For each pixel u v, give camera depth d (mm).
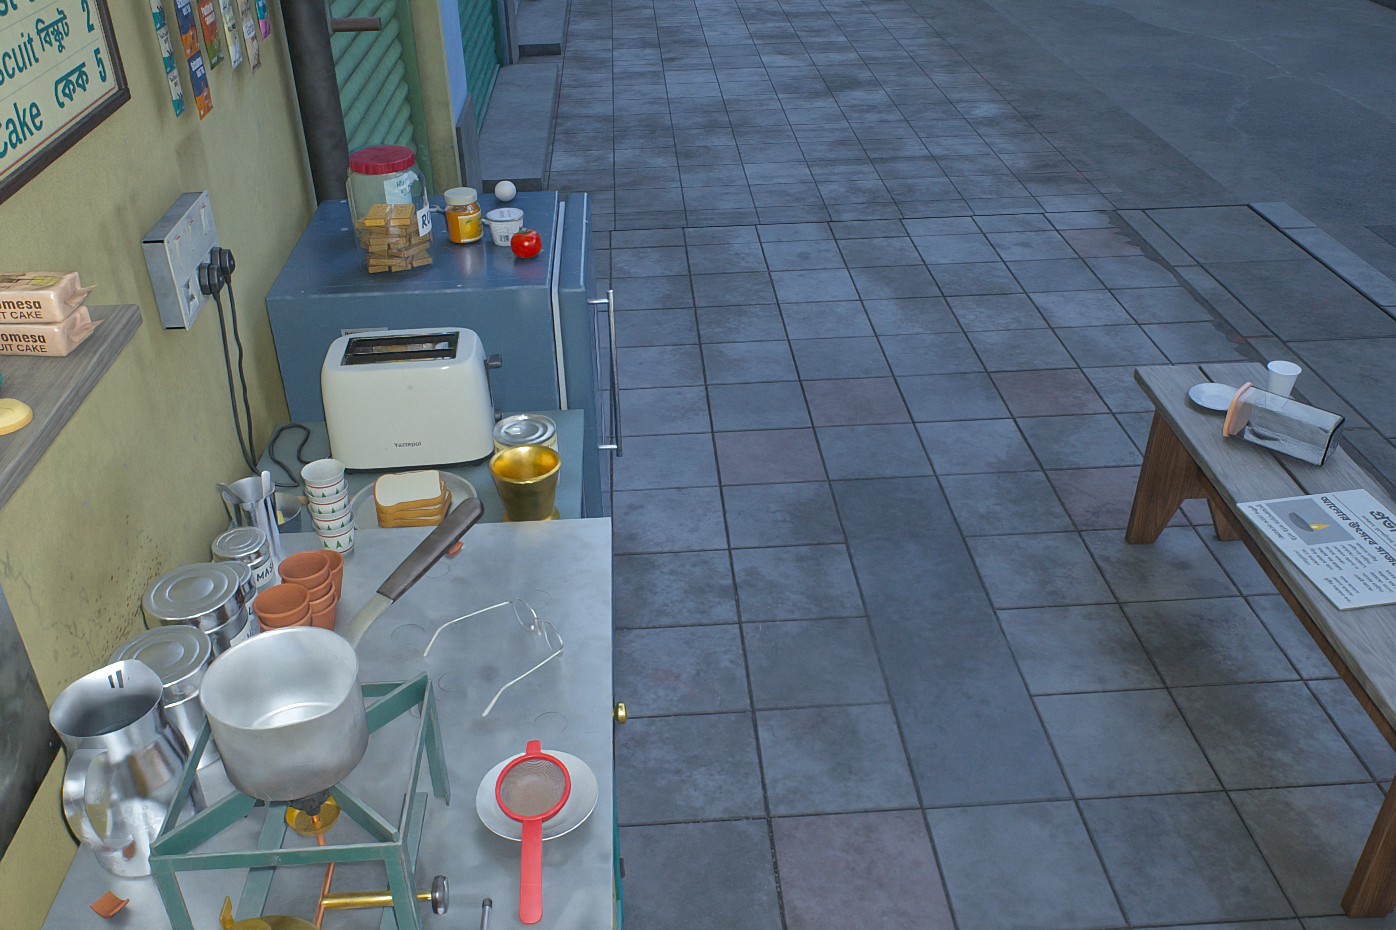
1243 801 2414
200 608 1451
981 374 3966
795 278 4665
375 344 2076
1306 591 2276
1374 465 3450
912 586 3025
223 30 2106
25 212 1388
